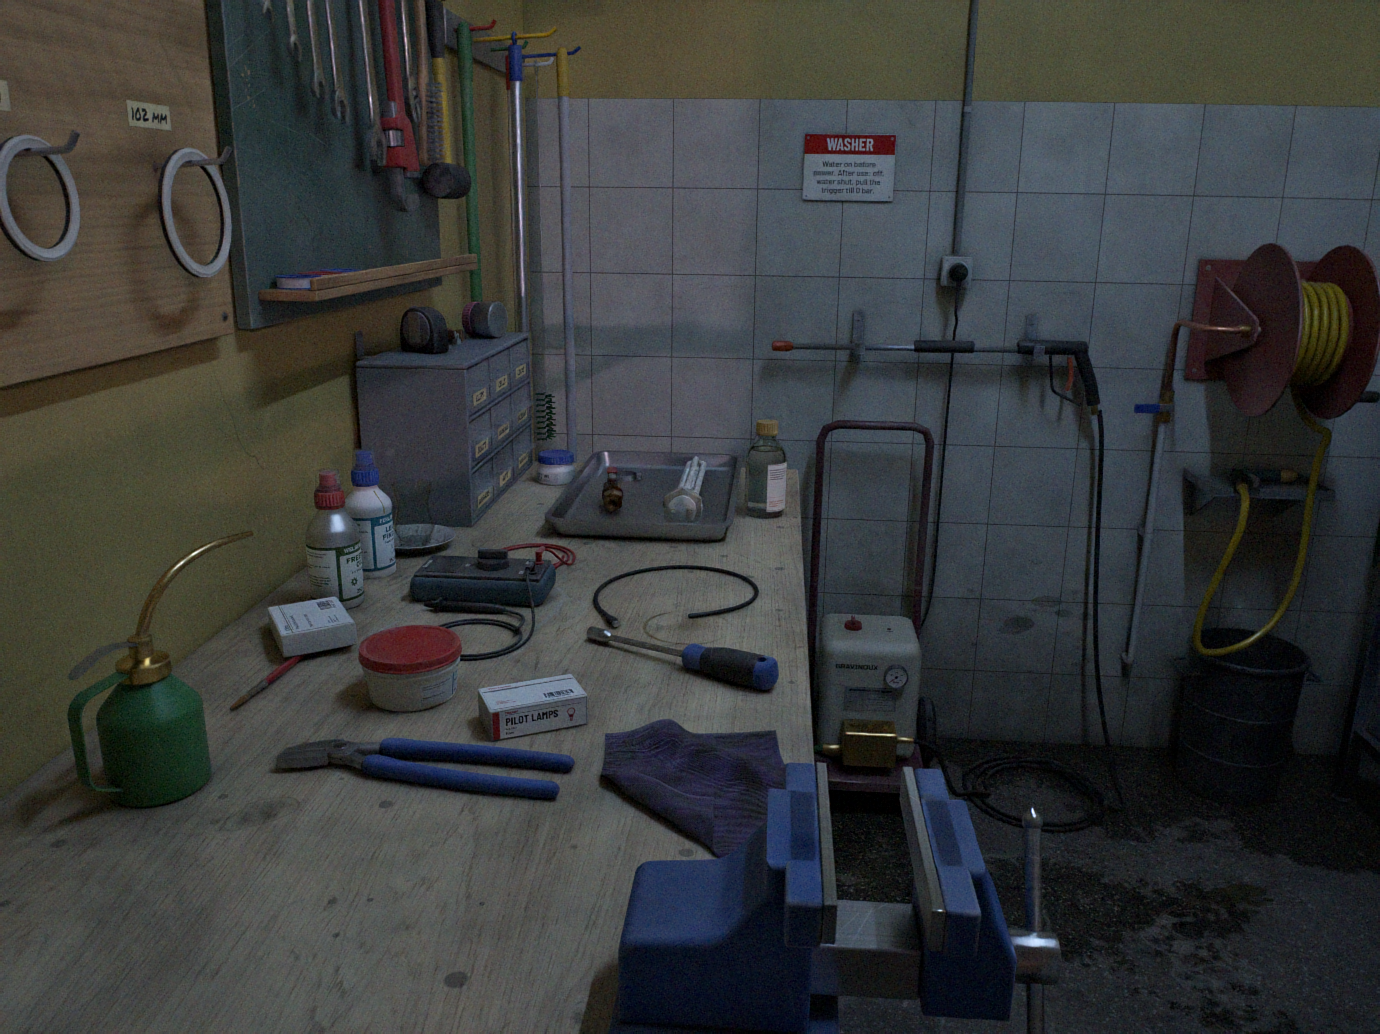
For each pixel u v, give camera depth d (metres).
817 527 2.632
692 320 2.600
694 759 0.901
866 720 2.478
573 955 0.675
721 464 1.914
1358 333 2.162
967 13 2.364
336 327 1.475
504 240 2.354
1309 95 2.351
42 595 0.891
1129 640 2.732
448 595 1.260
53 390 0.896
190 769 0.843
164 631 1.077
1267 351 2.232
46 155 0.792
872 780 2.440
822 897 0.537
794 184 2.494
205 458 1.145
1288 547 2.633
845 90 2.429
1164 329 2.515
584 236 2.566
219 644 1.142
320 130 1.349
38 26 0.828
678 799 0.838
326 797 0.850
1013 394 2.586
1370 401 2.286
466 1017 0.621
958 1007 0.578
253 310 1.194
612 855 0.780
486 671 1.085
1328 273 2.289
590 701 1.023
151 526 1.048
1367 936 2.070
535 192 2.547
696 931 0.585
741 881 0.605
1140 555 2.669
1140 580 2.628
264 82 1.198
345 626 1.114
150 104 0.981
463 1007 0.629
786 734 0.963
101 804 0.834
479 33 2.062
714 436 2.675
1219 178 2.414
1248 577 2.662
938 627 2.765
